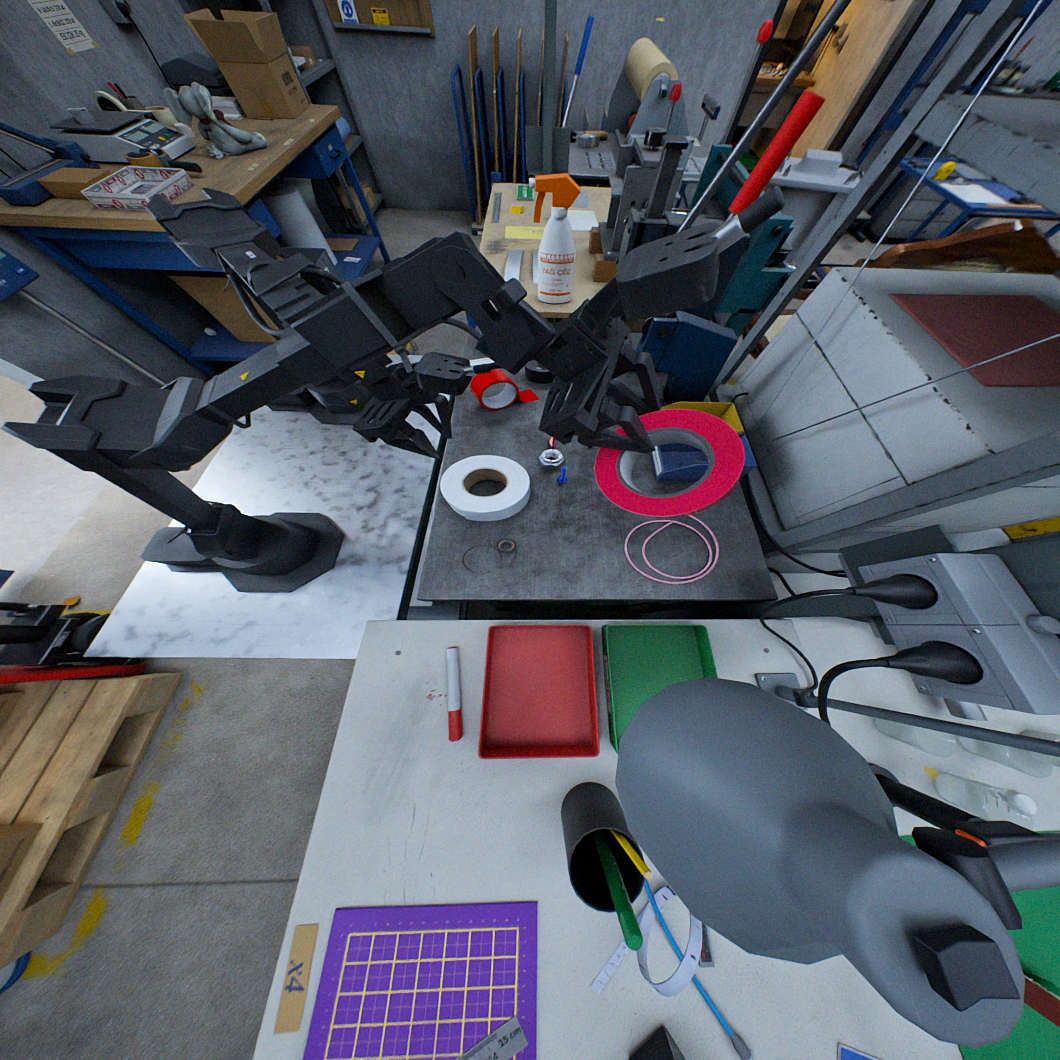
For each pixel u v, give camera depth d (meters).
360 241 2.358
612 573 0.553
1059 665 0.225
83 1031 0.793
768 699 0.198
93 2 1.377
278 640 0.539
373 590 0.584
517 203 1.159
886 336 0.447
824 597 0.436
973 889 0.106
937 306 0.477
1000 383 0.396
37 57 1.227
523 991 0.331
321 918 0.352
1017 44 2.222
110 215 1.105
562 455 0.673
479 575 0.543
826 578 0.614
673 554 0.575
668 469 0.663
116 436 0.246
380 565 0.607
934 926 0.101
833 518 0.490
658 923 0.359
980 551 0.279
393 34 2.171
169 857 0.942
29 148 1.211
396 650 0.483
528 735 0.436
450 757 0.424
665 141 0.450
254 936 0.876
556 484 0.638
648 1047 0.314
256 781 1.031
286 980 0.330
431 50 2.238
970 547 0.636
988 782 0.471
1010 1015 0.093
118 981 0.831
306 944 0.342
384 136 2.632
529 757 0.396
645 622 0.516
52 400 0.251
